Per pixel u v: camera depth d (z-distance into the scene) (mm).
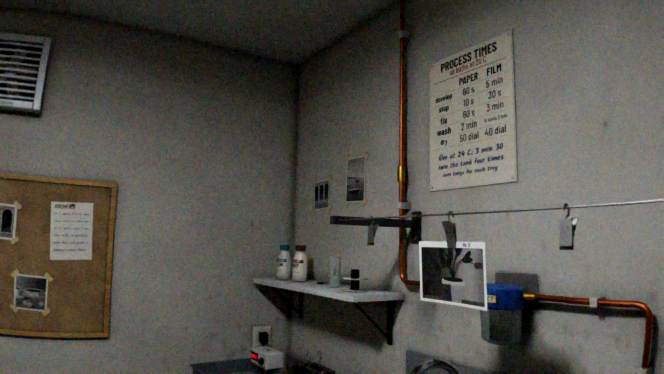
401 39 1584
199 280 1941
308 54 2150
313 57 2171
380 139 1693
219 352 1957
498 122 1262
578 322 1031
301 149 2195
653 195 916
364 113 1791
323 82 2074
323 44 2040
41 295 1610
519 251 1179
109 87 1823
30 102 1602
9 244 1566
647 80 938
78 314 1676
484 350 1240
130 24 1869
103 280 1738
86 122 1766
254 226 2093
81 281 1695
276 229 2149
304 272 1879
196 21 1847
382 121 1692
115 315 1756
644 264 918
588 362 997
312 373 1656
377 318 1623
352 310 1749
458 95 1391
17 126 1625
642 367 852
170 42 1970
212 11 1765
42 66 1632
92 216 1738
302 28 1893
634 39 964
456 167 1372
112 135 1814
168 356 1846
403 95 1561
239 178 2077
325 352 1878
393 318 1553
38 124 1669
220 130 2051
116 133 1822
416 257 1485
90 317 1698
